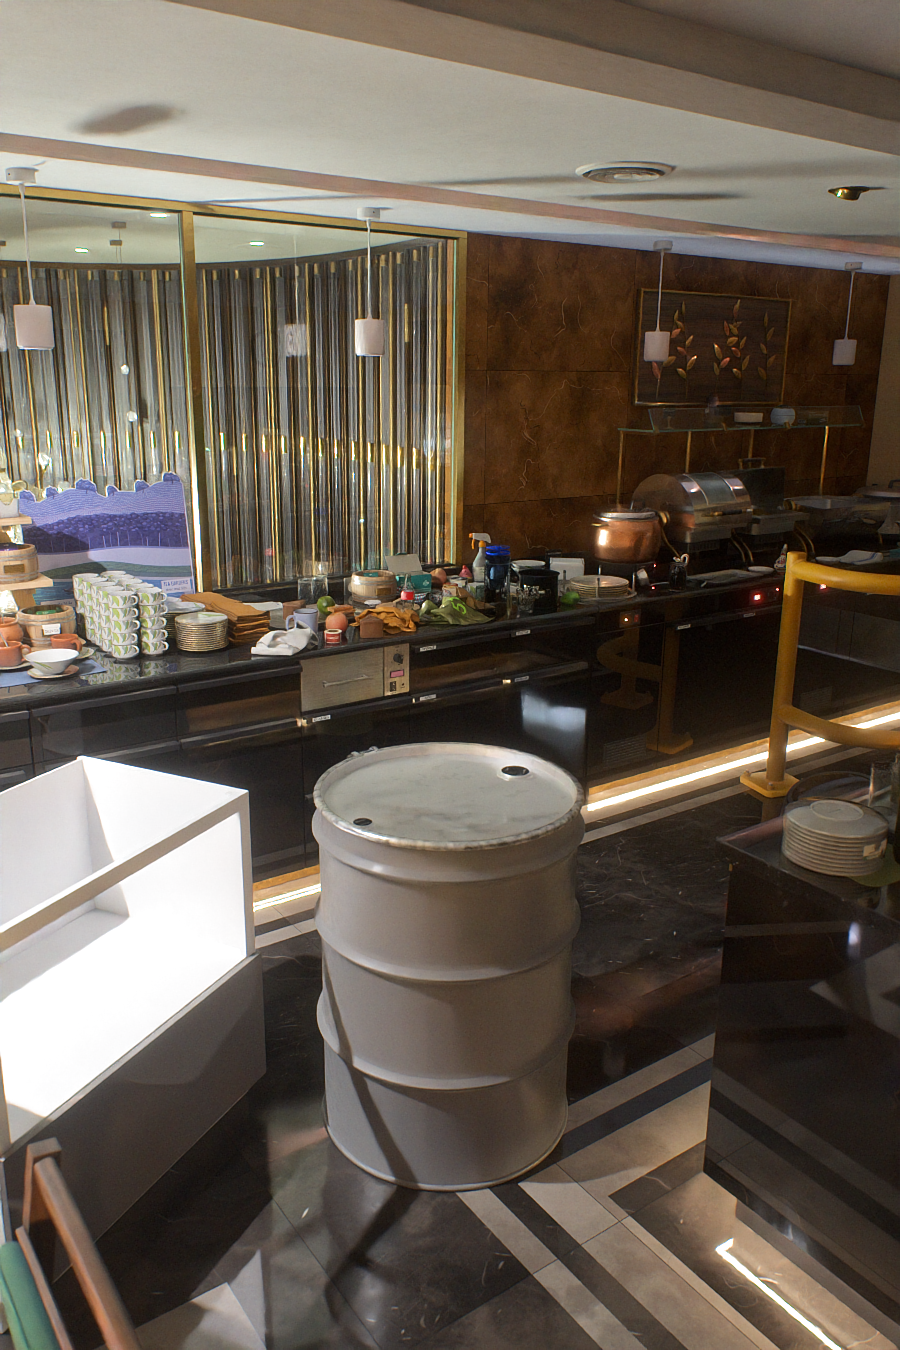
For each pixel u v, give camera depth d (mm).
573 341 5025
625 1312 2098
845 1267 2041
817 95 2976
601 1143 2558
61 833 2648
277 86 2373
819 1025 2006
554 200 3895
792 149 2981
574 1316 2088
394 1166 2417
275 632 3527
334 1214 2335
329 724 3739
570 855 2369
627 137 2850
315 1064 2840
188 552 4101
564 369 5032
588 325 5056
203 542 4153
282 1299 2120
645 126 2722
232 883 2556
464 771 2634
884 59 2953
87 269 6357
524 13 2379
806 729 4491
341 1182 2428
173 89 2407
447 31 2150
